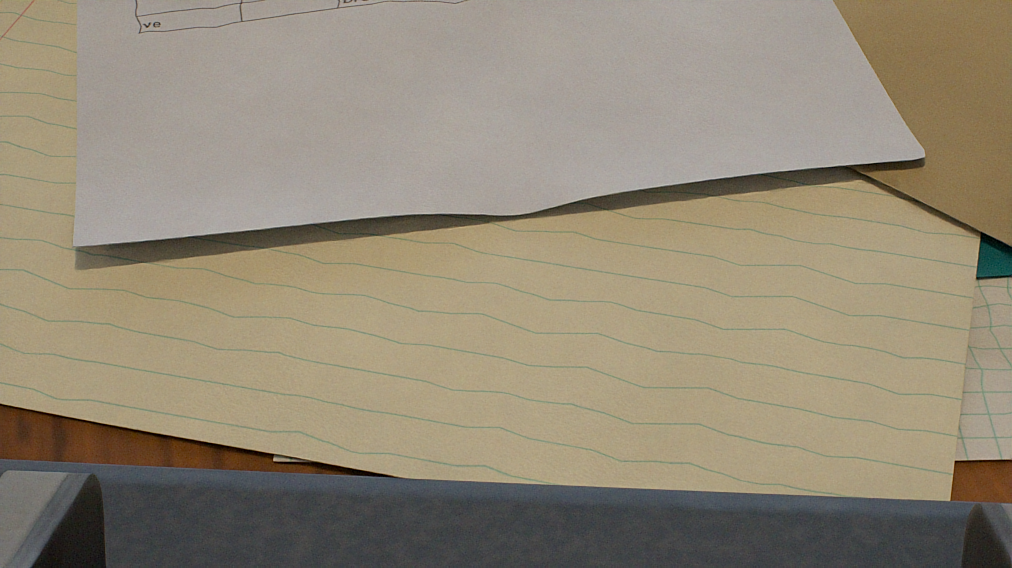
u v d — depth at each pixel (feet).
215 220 1.023
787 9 1.210
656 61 1.160
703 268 1.012
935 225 1.044
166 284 0.996
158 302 0.984
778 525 0.707
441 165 1.074
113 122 1.106
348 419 0.917
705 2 1.215
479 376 0.943
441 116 1.114
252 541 0.695
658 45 1.175
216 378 0.939
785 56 1.168
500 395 0.933
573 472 0.893
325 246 1.022
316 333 0.966
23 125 1.106
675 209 1.052
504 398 0.931
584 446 0.906
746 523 0.708
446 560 0.690
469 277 1.004
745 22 1.197
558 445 0.906
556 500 0.717
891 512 0.716
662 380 0.944
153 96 1.128
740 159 1.074
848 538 0.703
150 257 1.013
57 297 0.986
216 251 1.018
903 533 0.705
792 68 1.158
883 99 1.133
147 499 0.711
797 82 1.145
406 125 1.106
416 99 1.126
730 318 0.981
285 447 0.901
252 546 0.694
